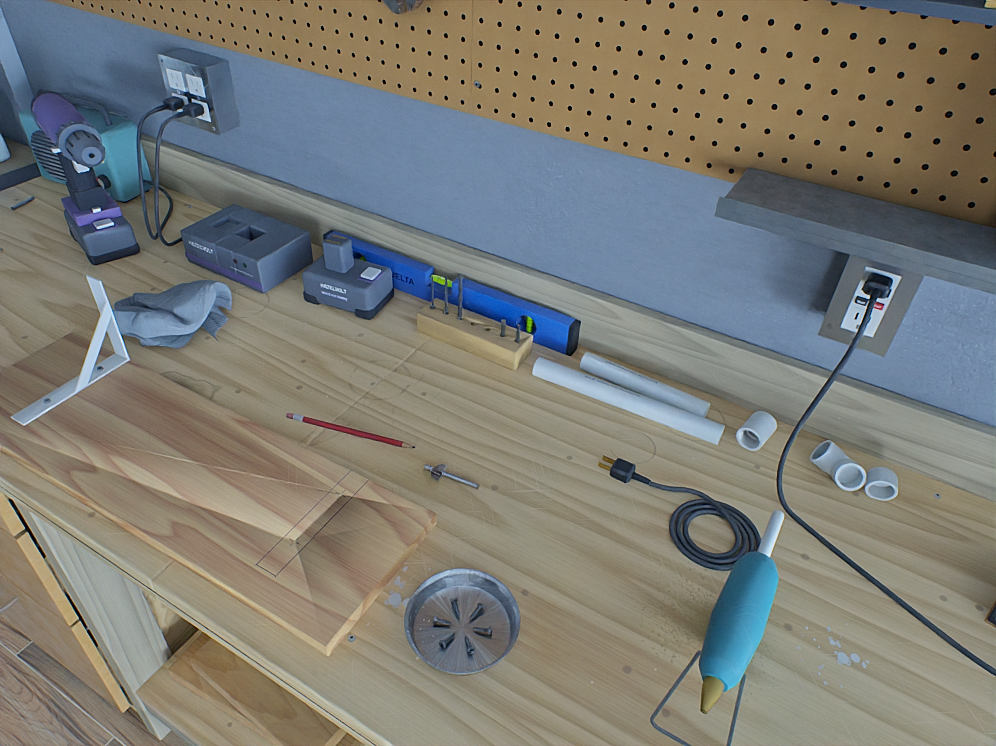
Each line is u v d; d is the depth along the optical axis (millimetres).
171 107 1175
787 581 765
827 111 723
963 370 817
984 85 648
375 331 1074
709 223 879
